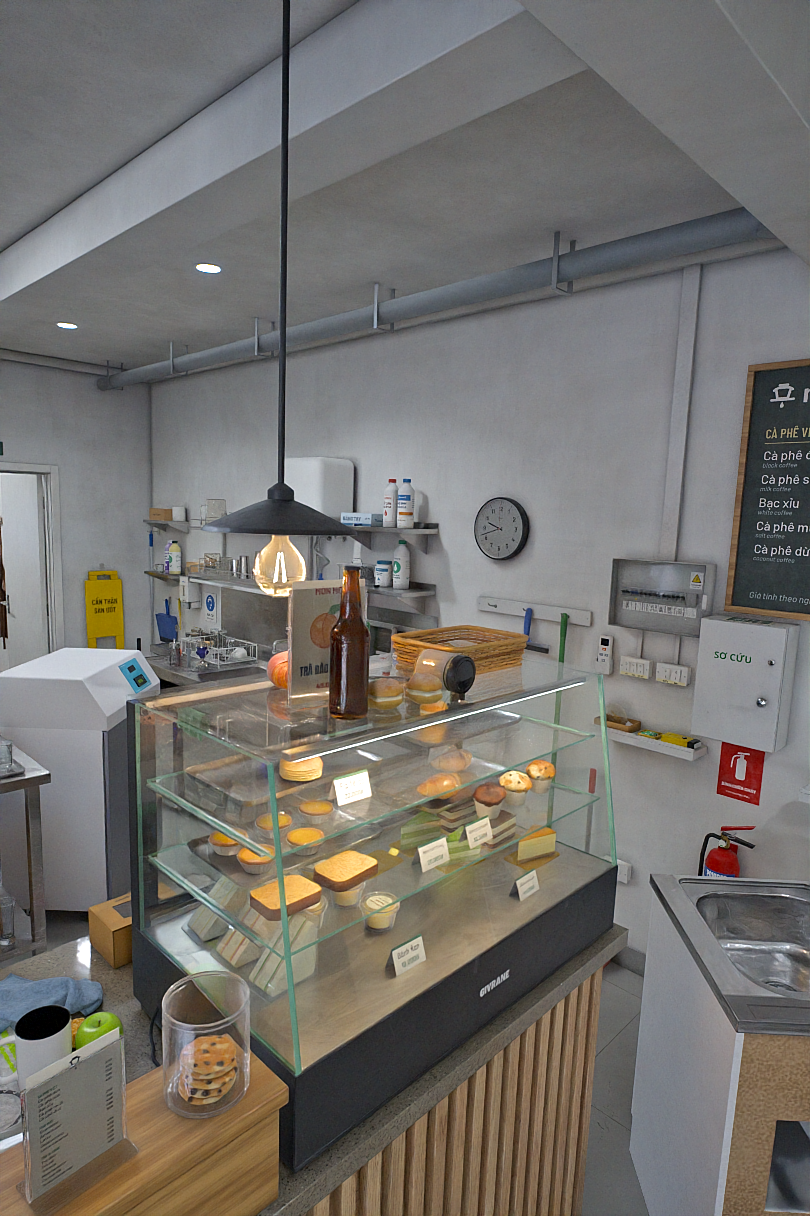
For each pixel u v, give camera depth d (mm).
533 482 3092
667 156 1902
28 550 5269
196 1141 858
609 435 2827
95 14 1422
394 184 2126
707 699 2498
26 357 4737
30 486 5131
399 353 3582
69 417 5018
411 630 3665
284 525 1181
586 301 2849
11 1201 774
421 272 2896
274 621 4511
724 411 2514
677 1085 1742
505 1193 1477
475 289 2705
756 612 2471
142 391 5365
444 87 1328
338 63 1411
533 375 3048
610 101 1661
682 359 2580
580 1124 1715
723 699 2459
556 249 2442
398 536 3690
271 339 3613
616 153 1897
